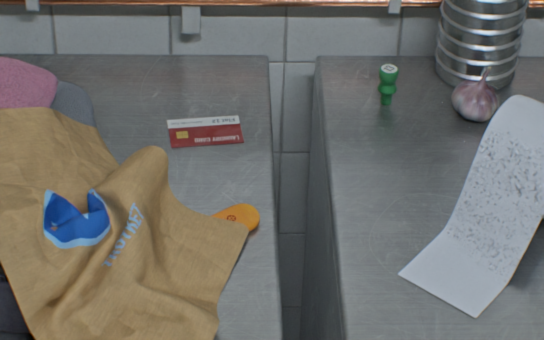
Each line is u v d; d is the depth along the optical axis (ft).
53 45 5.607
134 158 4.355
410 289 4.323
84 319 4.002
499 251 4.405
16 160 4.305
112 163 4.690
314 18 5.554
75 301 4.048
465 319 4.217
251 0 5.368
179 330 4.076
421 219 4.610
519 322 4.212
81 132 4.674
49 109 4.527
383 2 5.389
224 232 4.460
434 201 4.691
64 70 5.298
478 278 4.367
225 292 4.289
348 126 5.041
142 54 5.411
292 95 5.801
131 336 4.058
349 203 4.670
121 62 5.355
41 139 4.400
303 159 6.027
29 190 4.052
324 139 4.990
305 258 6.027
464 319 4.217
